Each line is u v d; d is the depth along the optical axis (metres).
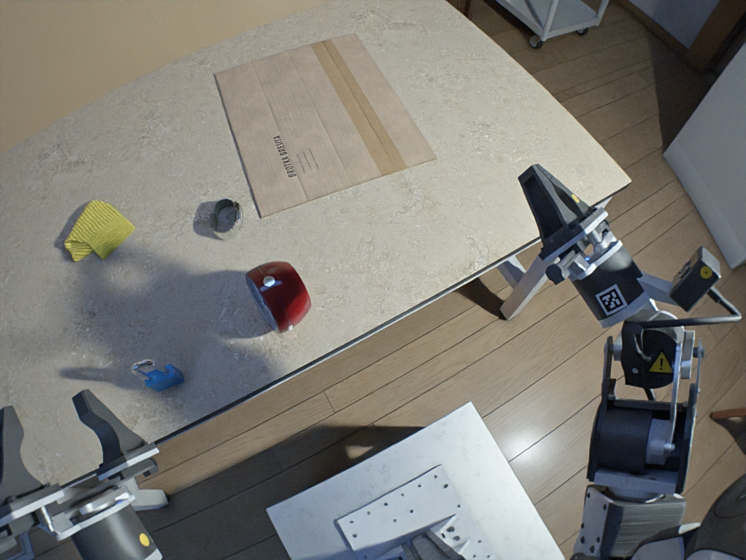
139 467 0.345
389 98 0.839
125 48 0.815
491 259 0.698
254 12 0.915
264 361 0.631
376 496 0.794
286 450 1.268
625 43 2.090
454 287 0.698
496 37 2.049
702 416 1.274
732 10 1.683
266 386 0.623
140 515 1.166
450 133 0.806
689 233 1.579
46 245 0.713
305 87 0.853
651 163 1.726
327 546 0.752
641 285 0.342
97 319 0.655
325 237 0.715
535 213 0.371
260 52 0.911
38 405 0.591
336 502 0.789
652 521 0.301
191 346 0.639
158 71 0.897
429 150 0.784
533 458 1.250
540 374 1.359
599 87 1.917
